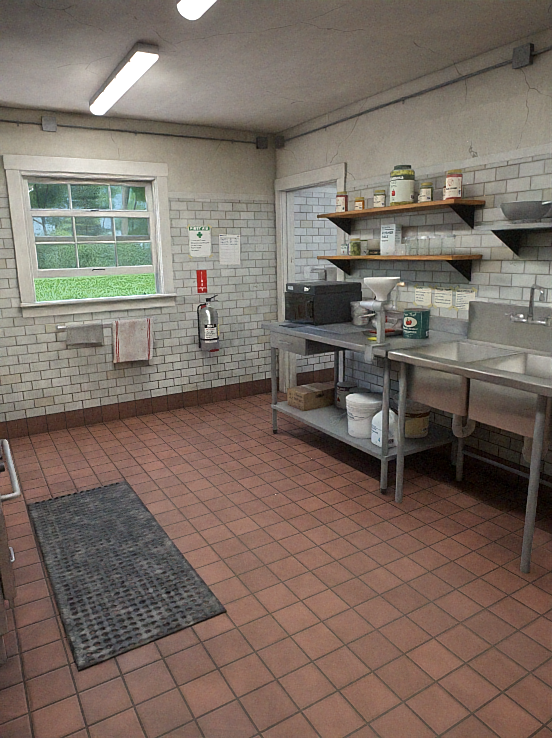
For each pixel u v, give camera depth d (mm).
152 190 4523
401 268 3755
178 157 4512
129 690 1743
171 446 3976
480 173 3087
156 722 1619
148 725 1609
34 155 3942
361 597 2195
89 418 4521
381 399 3347
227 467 3566
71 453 3876
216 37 2671
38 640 1980
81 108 3900
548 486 2974
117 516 2906
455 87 3152
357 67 3167
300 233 5287
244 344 5183
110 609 2137
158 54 2880
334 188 5393
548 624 2000
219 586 2291
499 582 2266
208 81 3369
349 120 4017
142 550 2566
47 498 3159
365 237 4042
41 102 3709
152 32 2586
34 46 2705
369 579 2315
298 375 5590
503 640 1926
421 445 3208
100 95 3436
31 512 2967
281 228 5045
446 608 2111
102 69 3087
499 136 2946
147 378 4728
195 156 4588
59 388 4346
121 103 3805
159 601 2183
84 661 1860
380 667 1819
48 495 3199
